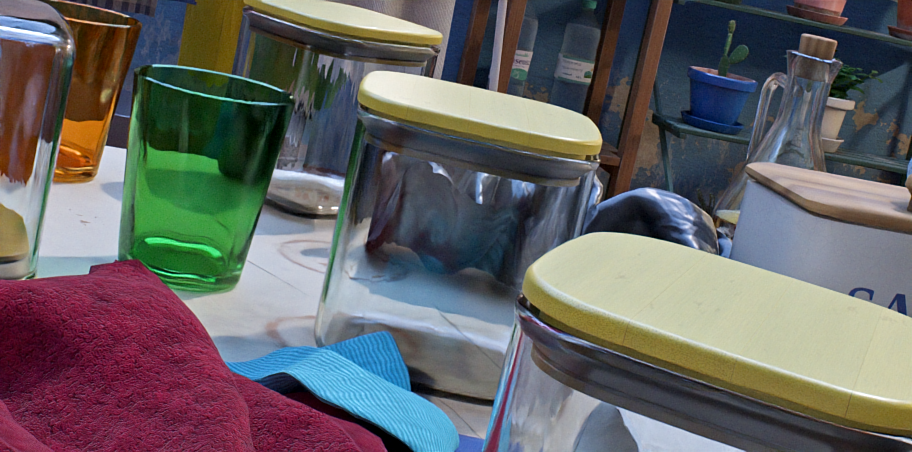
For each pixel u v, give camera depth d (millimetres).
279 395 503
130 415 475
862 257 756
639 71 3417
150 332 504
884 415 324
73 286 516
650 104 3784
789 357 340
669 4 3389
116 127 2751
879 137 3920
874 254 757
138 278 536
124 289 521
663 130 3502
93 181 870
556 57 3718
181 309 521
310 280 763
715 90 3418
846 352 356
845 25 3854
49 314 499
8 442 438
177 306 522
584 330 342
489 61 3686
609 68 3701
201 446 458
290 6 888
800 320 377
